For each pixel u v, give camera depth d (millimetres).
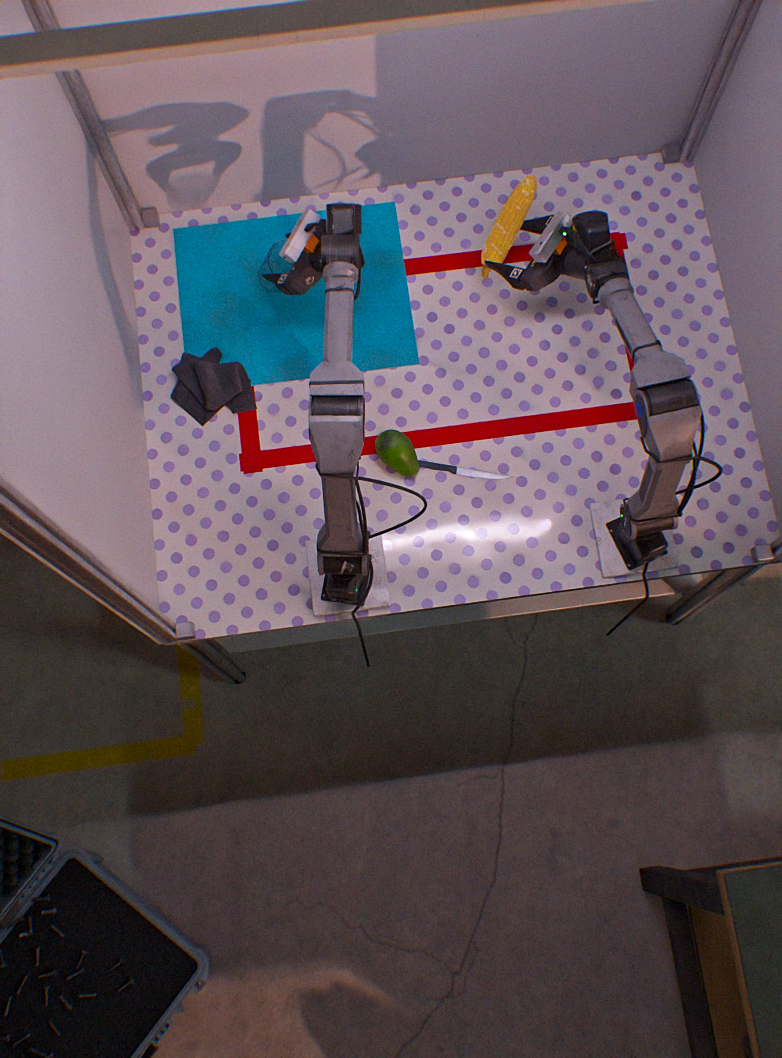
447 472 2016
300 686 2628
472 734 2596
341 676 2634
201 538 1986
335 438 1637
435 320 2096
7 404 1247
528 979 2454
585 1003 2440
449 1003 2442
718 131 2022
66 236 1629
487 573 1966
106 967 2323
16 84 1464
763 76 1788
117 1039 2286
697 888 1999
